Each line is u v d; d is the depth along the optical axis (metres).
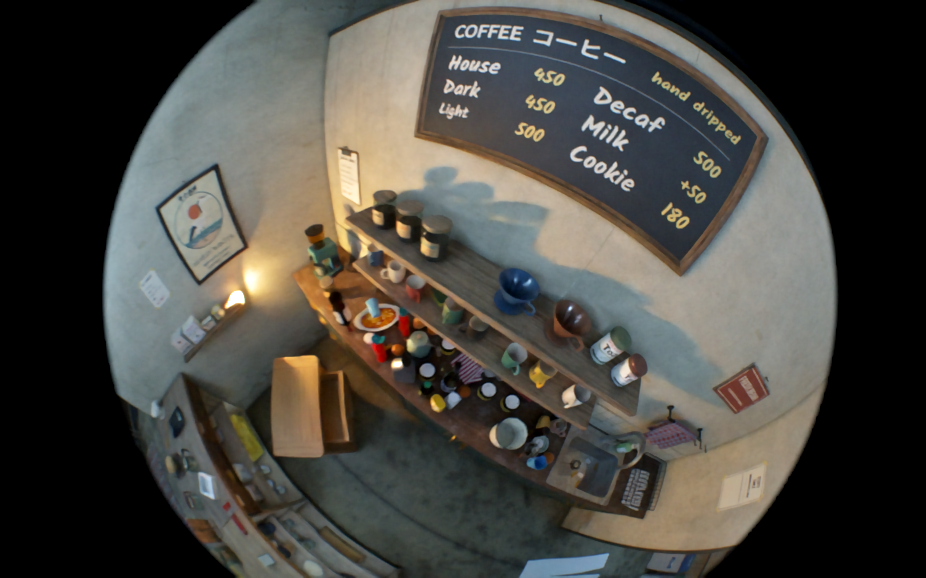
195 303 0.542
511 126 0.433
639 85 0.202
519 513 1.185
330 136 0.815
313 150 0.843
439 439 1.544
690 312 0.413
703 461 0.490
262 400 1.248
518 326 0.603
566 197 0.485
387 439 1.443
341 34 0.341
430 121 0.529
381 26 0.303
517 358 0.799
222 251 0.636
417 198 0.775
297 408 0.819
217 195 0.470
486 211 0.649
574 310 0.594
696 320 0.407
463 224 0.732
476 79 0.379
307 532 0.525
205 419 0.474
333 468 1.143
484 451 0.841
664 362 0.544
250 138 0.470
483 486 1.332
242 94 0.262
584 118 0.330
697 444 0.564
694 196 0.272
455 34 0.289
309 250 1.083
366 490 1.110
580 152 0.388
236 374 0.964
